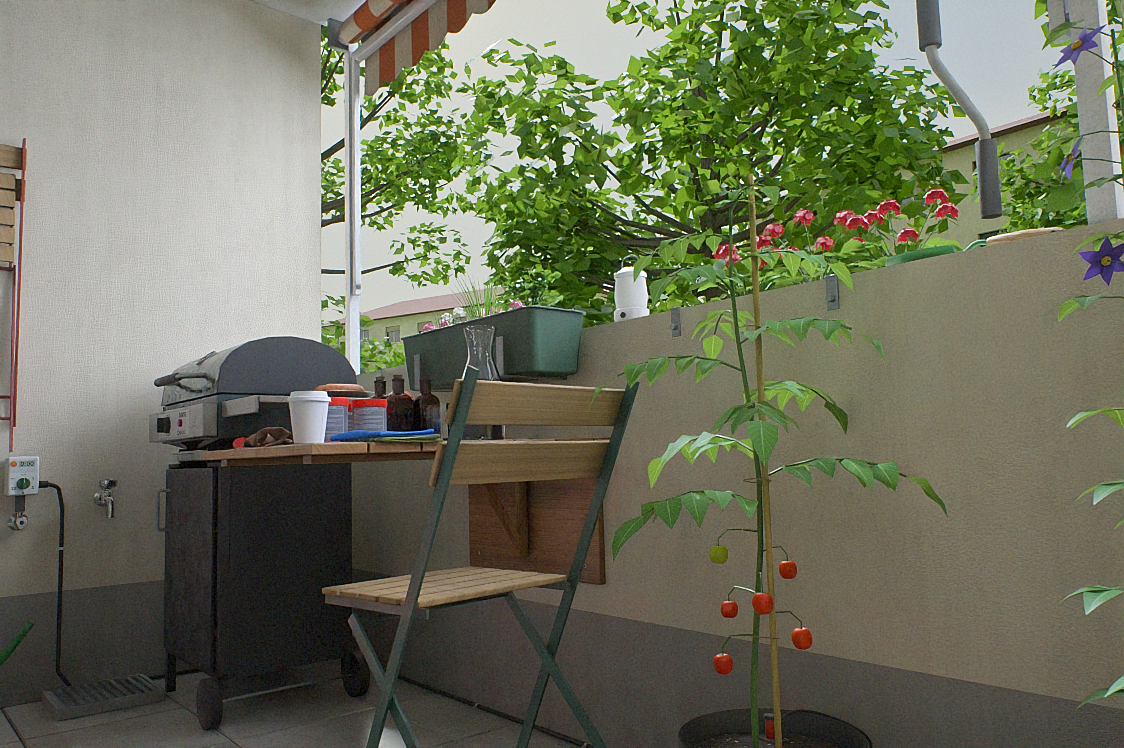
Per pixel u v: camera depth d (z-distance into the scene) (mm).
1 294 2553
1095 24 1281
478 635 2333
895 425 1419
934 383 1371
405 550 2659
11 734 2205
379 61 3203
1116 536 1165
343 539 2482
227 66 3068
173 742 2104
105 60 2802
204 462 2600
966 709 1311
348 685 2483
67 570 2599
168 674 2578
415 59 2997
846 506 1483
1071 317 1219
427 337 2246
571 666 2029
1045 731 1224
